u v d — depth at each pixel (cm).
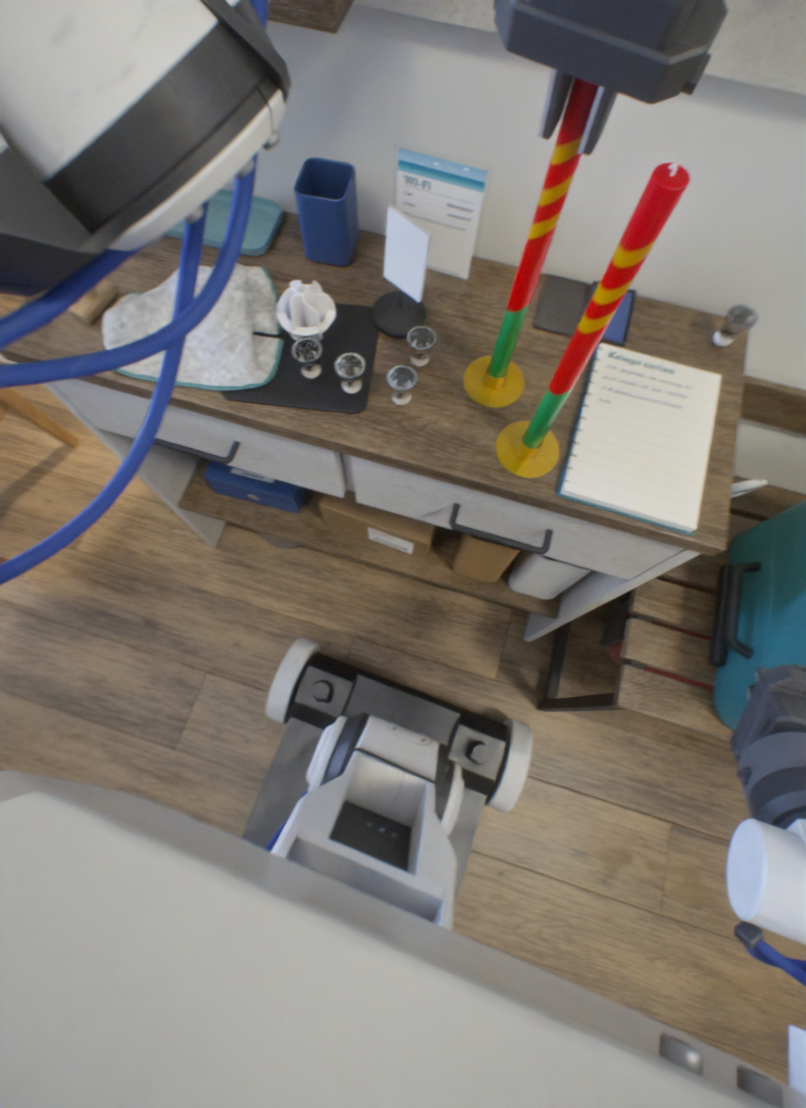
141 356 20.3
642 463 58.5
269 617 137.0
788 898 32.3
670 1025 110.4
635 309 66.9
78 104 11.8
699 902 117.4
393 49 51.9
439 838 49.4
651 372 62.3
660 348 65.0
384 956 7.5
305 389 62.6
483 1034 7.0
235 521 115.4
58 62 11.3
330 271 68.6
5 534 143.9
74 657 133.6
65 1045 5.6
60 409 156.2
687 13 25.2
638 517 57.7
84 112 12.0
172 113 12.4
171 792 123.9
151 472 103.0
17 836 7.5
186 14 11.7
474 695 131.1
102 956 6.4
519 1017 7.3
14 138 12.8
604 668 127.4
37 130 12.4
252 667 133.0
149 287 67.7
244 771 125.4
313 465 71.8
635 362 62.7
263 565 141.4
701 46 26.5
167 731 128.2
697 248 61.2
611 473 58.1
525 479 59.4
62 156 12.8
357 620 136.9
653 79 27.7
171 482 111.4
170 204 13.6
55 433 142.9
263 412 62.0
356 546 113.7
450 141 58.4
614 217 60.7
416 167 56.2
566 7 26.7
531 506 63.6
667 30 25.7
